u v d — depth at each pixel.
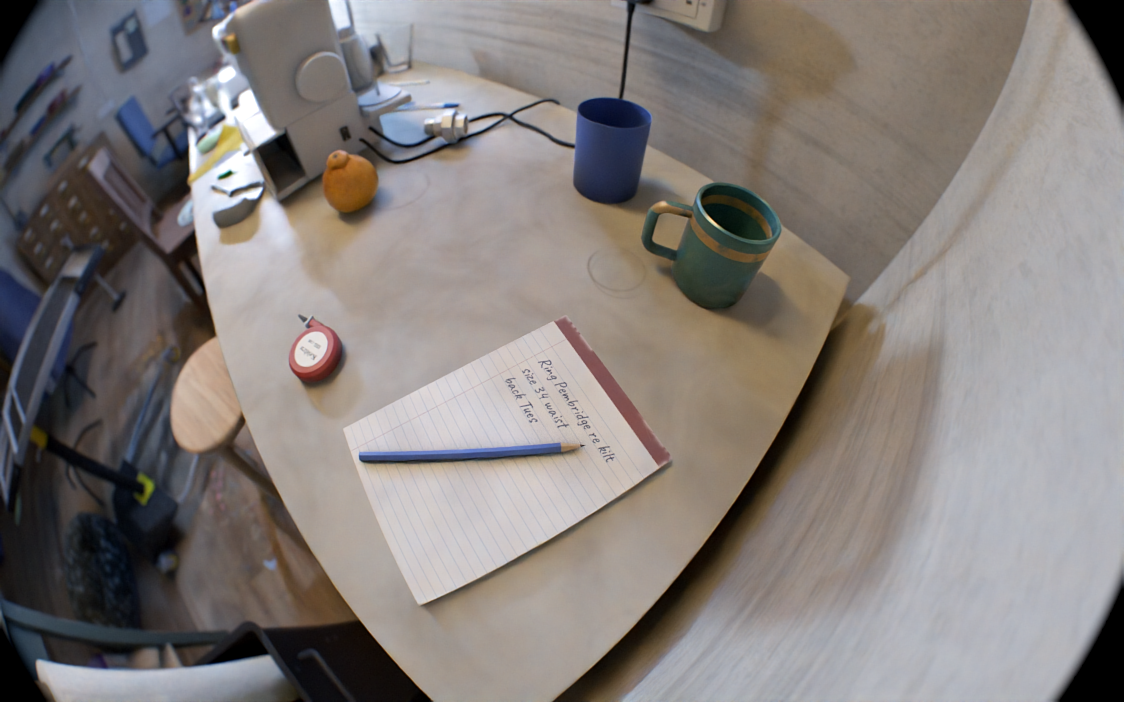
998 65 0.098
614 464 0.265
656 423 0.289
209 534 0.811
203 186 0.495
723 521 0.361
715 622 0.198
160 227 0.926
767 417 0.291
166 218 0.953
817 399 0.359
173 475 0.888
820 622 0.112
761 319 0.342
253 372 0.302
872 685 0.057
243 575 0.767
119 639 0.238
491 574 0.230
